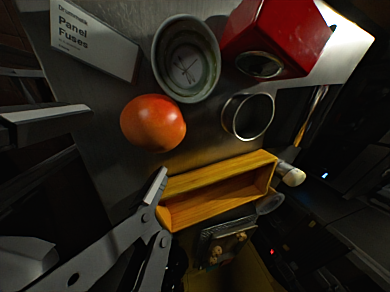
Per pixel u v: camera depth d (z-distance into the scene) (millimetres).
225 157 258
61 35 95
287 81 207
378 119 1134
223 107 193
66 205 1168
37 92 716
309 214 945
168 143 123
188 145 212
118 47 108
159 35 112
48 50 110
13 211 804
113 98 144
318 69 215
